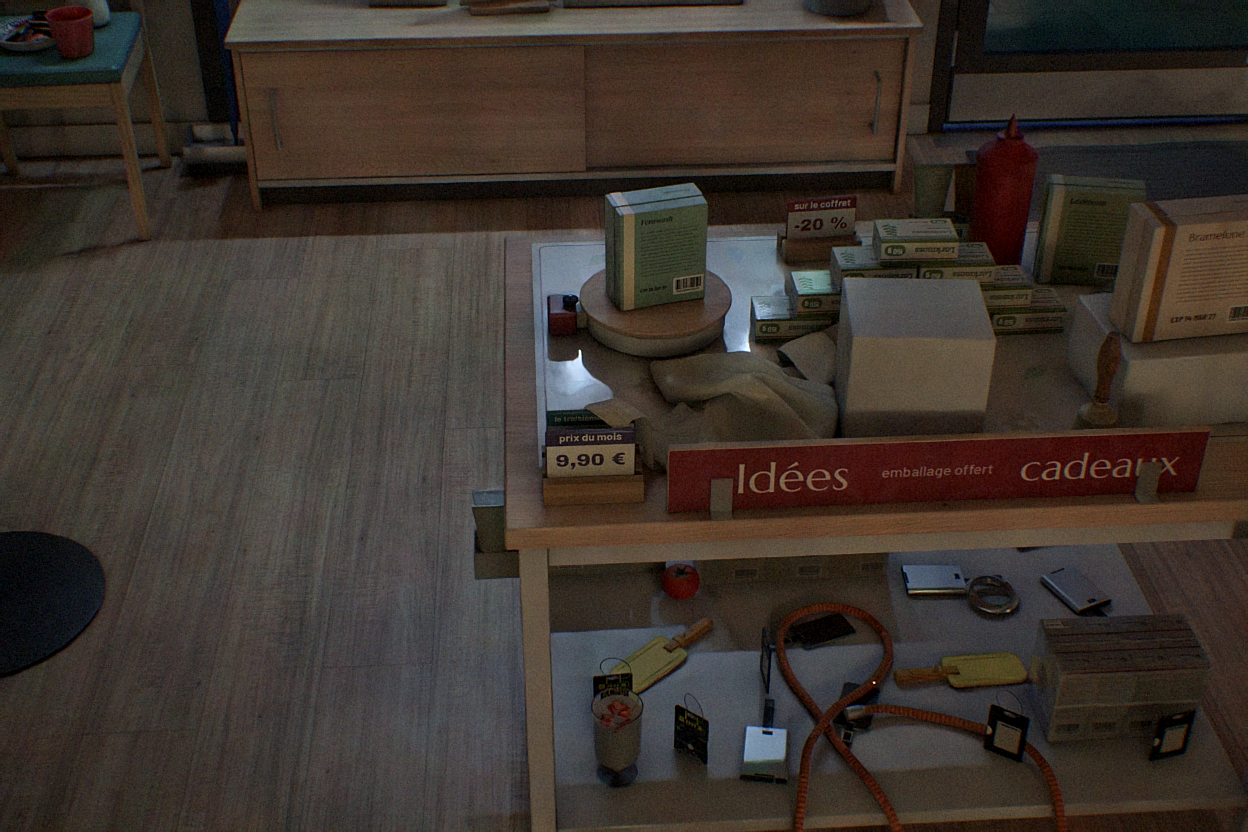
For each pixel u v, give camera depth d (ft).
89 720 8.447
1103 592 7.872
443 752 8.255
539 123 13.239
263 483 10.239
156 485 10.219
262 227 13.278
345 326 11.911
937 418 5.953
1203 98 14.936
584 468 5.769
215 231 13.216
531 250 7.457
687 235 6.568
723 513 5.736
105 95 12.370
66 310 12.110
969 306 5.959
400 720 8.449
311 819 7.874
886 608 7.823
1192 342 6.123
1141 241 5.943
